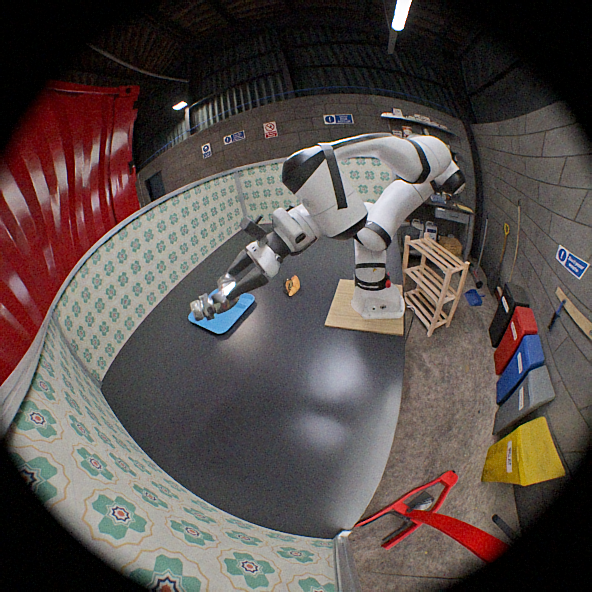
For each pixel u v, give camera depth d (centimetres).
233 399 60.5
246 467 41.3
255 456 44.4
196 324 91.5
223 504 27.9
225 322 89.7
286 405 57.4
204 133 262.7
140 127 248.5
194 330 88.5
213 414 56.0
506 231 127.8
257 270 39.5
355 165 128.9
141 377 67.8
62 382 12.0
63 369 17.4
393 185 54.0
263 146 265.0
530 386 31.0
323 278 105.2
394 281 95.4
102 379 63.2
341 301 88.4
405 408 119.2
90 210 54.4
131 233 84.7
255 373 68.0
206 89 197.5
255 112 224.3
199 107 235.0
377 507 57.2
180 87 172.7
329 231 36.2
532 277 73.1
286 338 78.7
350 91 176.7
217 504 27.3
